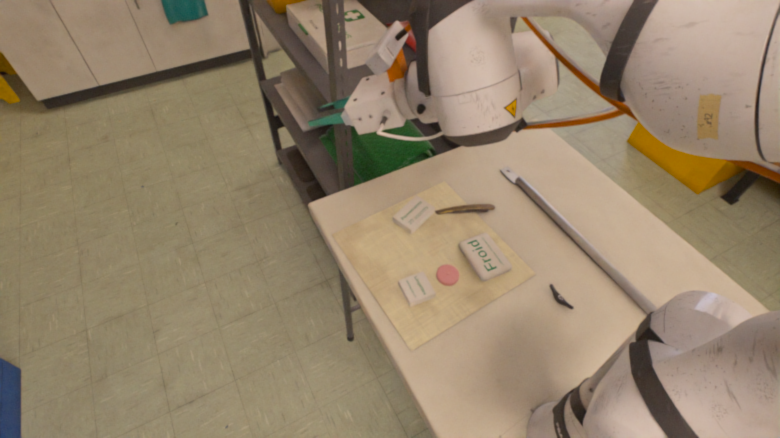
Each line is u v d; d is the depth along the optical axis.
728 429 0.366
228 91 2.640
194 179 2.160
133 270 1.817
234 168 2.211
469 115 0.442
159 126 2.423
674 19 0.271
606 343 0.851
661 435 0.392
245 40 2.710
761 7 0.245
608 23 0.301
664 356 0.436
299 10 1.227
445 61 0.425
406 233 1.019
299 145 1.579
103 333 1.637
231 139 2.355
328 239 1.013
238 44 2.707
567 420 0.619
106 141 2.339
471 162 1.180
